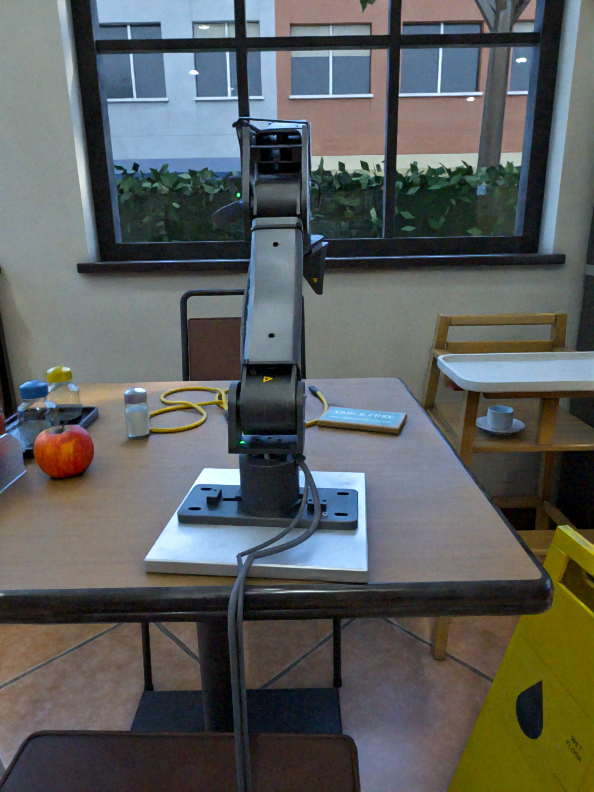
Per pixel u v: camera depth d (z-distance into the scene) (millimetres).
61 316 1698
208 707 953
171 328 1711
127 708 1239
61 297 1681
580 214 1623
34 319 1700
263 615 490
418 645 1412
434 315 1705
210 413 974
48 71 1505
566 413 1495
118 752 616
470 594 488
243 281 1671
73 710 1237
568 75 1538
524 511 1881
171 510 632
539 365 1299
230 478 677
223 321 1530
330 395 1068
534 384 1106
